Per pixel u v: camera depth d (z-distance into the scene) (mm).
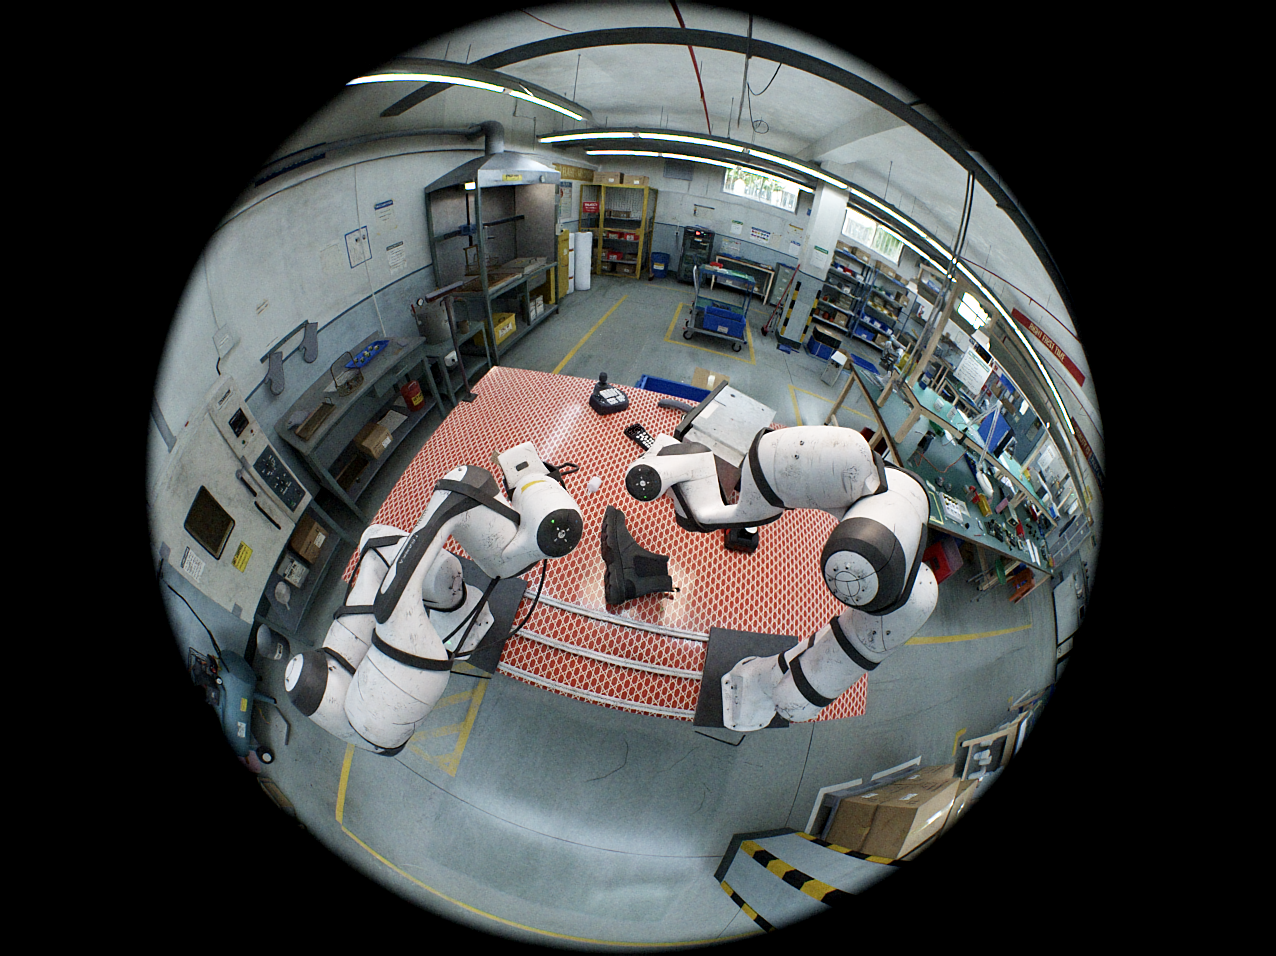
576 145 2605
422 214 1628
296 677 148
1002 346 550
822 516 1073
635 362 3101
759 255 4822
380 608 251
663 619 811
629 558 836
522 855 550
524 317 3269
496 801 783
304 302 1004
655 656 742
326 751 575
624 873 524
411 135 787
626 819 800
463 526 356
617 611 818
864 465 272
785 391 3077
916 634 1376
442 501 342
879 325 4499
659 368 3063
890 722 985
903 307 3881
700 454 570
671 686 688
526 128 1901
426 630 278
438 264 2138
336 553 1337
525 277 2757
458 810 679
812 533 1020
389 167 942
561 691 659
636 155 3709
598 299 4312
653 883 461
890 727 959
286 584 1020
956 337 3755
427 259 2013
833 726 1075
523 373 1500
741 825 728
